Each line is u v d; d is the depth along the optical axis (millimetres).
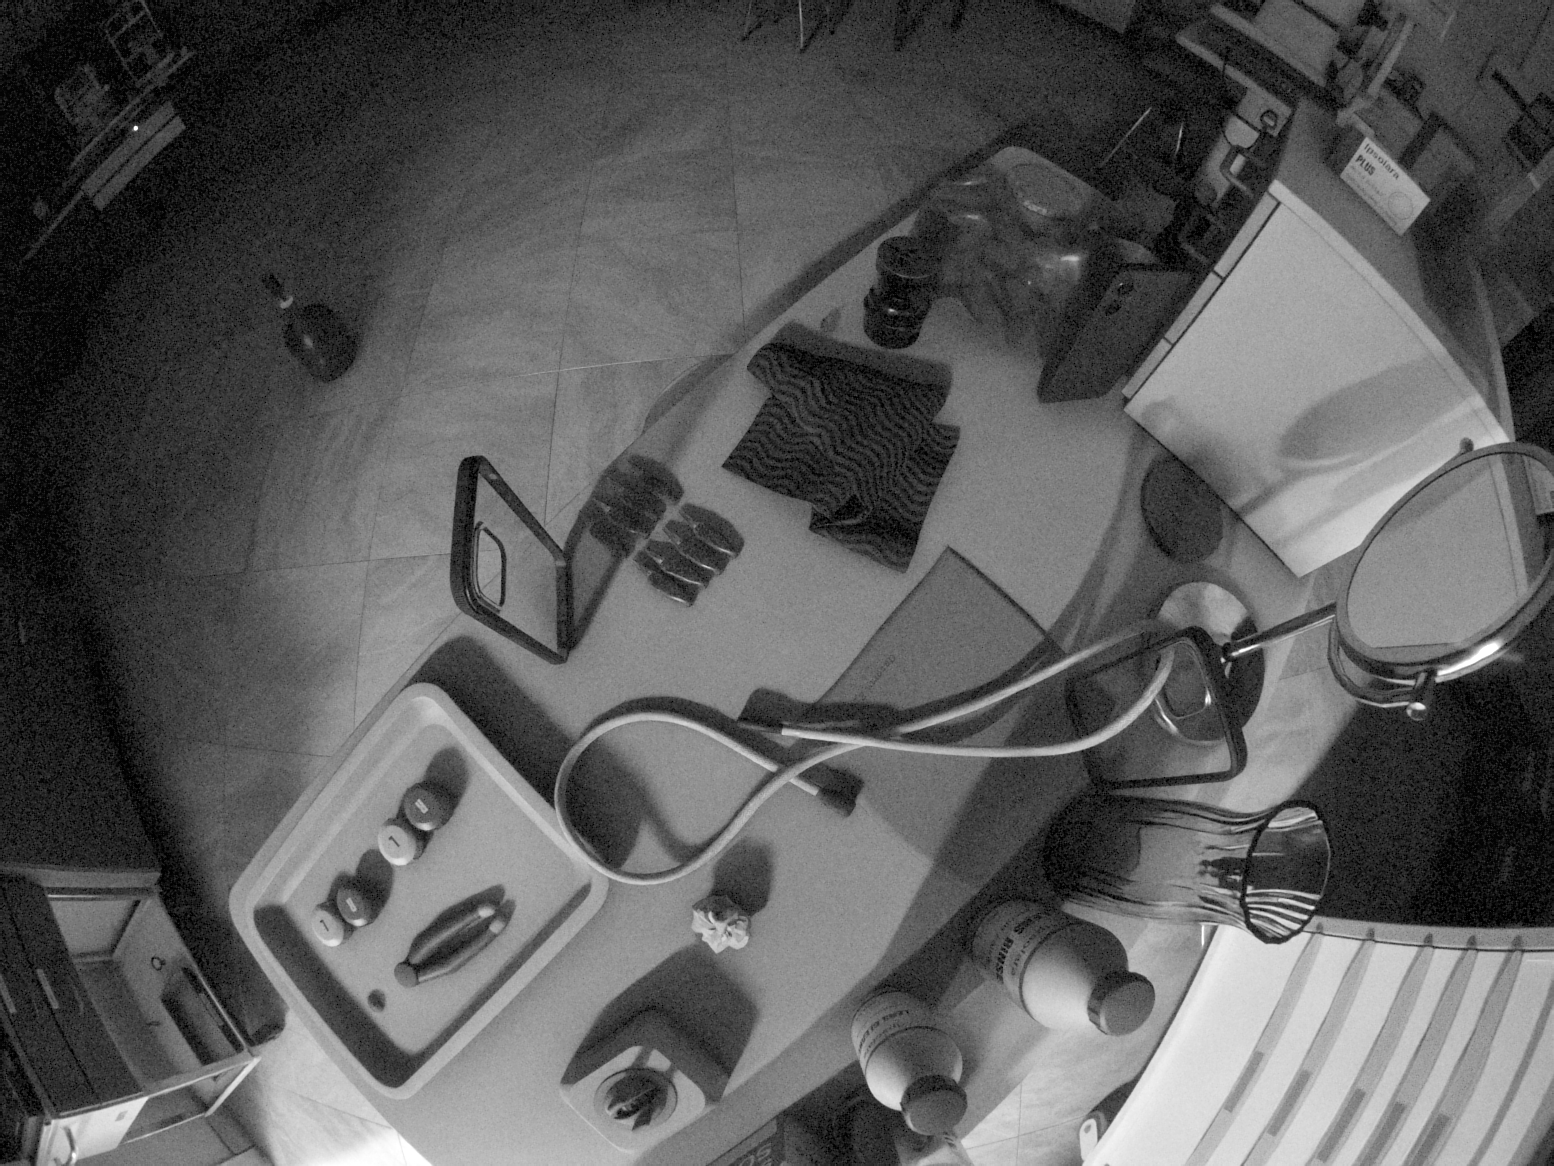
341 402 1421
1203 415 414
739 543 451
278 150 2024
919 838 380
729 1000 346
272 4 2718
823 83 1877
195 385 1497
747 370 501
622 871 354
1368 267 215
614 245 1564
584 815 389
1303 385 316
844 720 408
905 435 449
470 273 1555
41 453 1486
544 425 1368
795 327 516
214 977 904
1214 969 791
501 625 307
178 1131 540
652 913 367
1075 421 484
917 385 467
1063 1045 904
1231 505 450
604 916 366
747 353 507
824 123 1768
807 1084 323
